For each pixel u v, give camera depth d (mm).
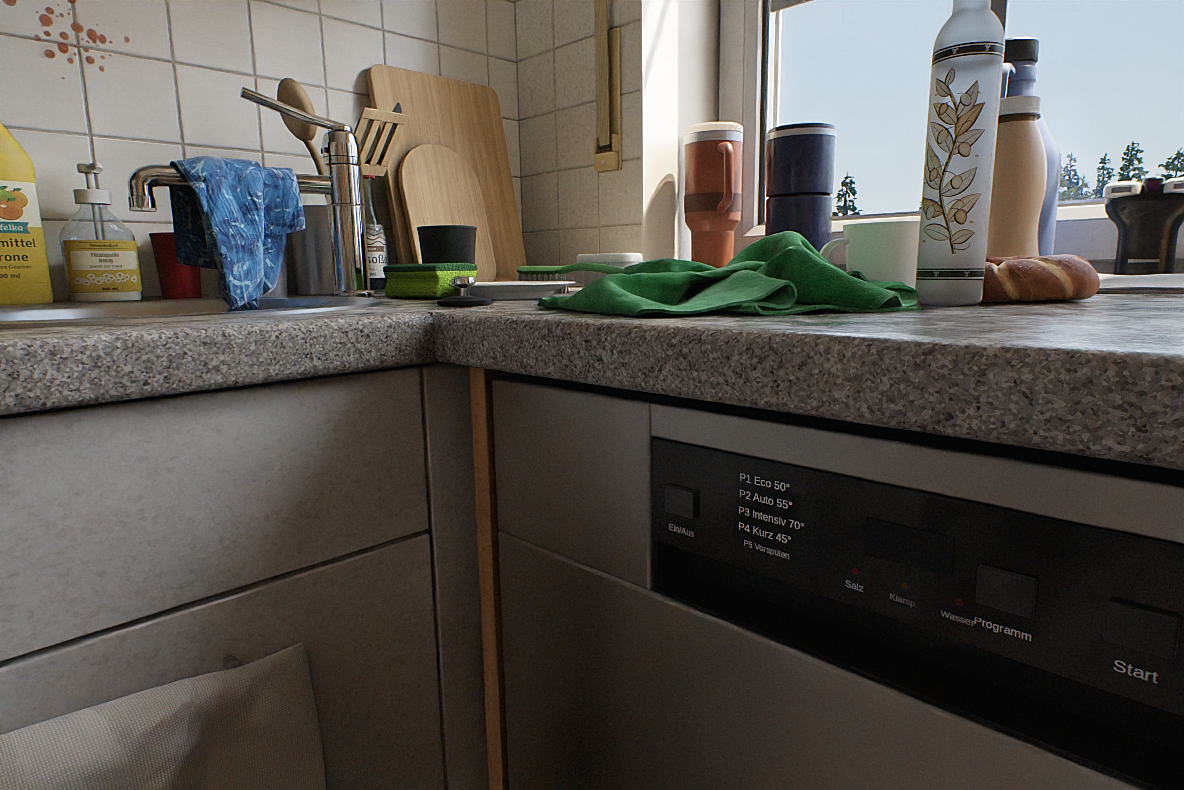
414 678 599
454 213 1160
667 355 389
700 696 433
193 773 433
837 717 367
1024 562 295
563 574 511
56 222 865
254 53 1001
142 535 443
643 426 436
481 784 666
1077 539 280
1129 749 296
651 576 451
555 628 526
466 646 635
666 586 455
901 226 630
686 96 1195
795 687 383
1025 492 290
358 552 557
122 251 865
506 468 543
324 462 522
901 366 300
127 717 408
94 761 390
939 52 493
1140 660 271
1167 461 241
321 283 1005
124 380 410
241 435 478
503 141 1273
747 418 382
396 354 531
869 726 355
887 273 644
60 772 381
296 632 521
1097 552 276
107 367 403
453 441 601
